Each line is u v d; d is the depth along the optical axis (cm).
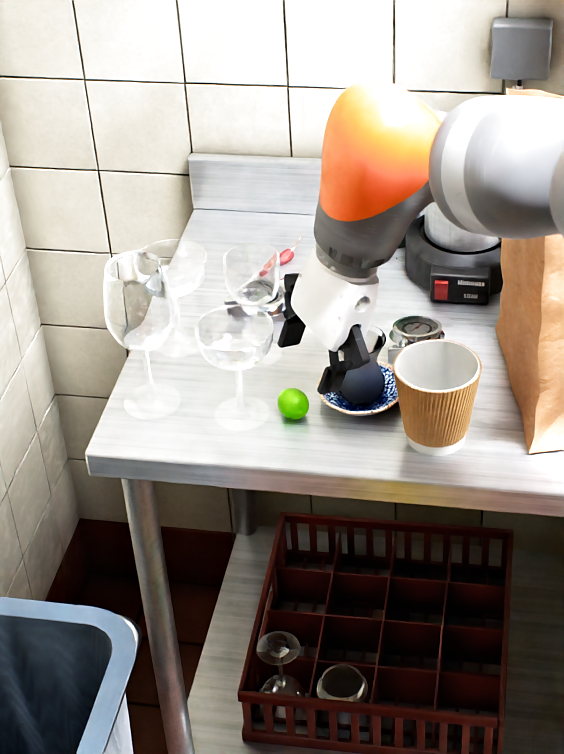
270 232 205.7
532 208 125.0
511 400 171.4
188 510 257.0
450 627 217.2
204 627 260.5
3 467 223.1
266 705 205.6
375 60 193.8
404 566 237.8
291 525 236.4
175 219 216.9
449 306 188.1
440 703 214.2
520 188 124.2
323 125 201.8
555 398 158.9
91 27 198.9
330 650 225.4
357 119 141.2
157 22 196.5
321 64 195.8
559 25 185.7
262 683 218.6
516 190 124.3
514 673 219.6
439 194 131.3
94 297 229.7
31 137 212.5
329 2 189.8
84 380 241.6
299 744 210.0
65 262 226.3
